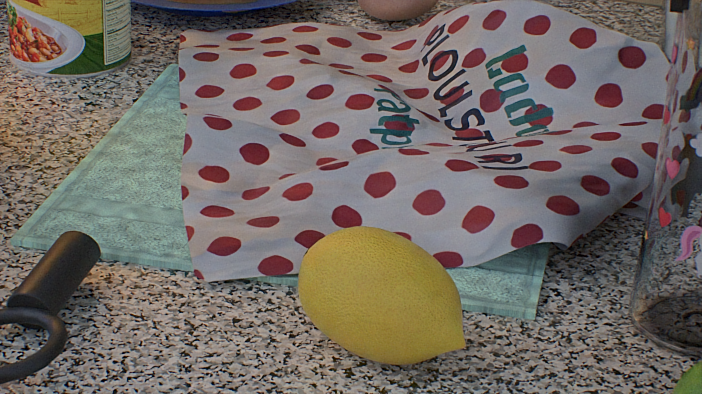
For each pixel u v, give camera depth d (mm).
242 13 1102
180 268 778
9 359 701
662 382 704
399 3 1083
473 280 773
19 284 760
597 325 746
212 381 691
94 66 994
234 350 715
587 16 1131
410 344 681
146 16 1097
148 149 894
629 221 844
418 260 689
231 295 758
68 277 731
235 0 1084
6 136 911
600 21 1123
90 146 903
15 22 988
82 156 891
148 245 792
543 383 700
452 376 702
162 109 945
